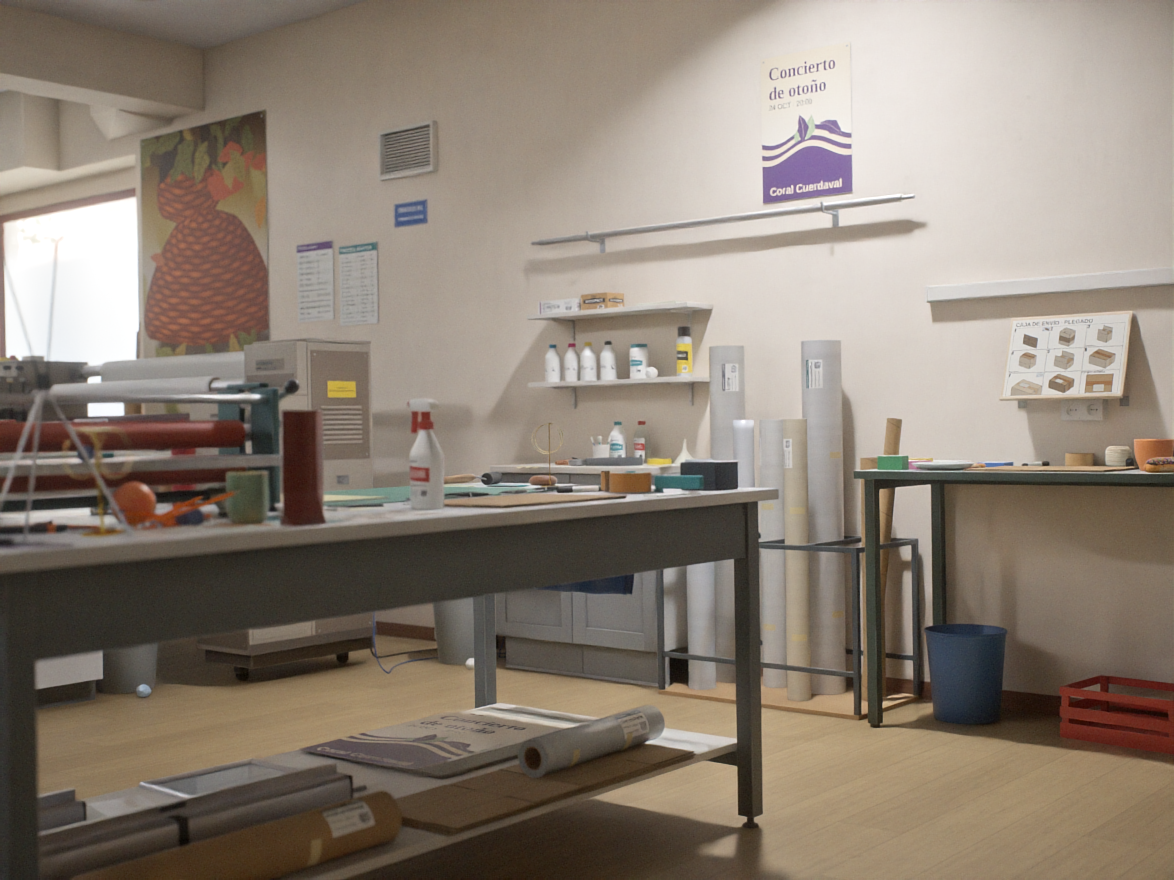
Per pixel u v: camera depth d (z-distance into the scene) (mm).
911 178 5577
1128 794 4126
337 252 7723
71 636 2333
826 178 5809
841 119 5761
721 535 3748
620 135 6485
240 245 8243
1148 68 4999
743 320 6080
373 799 2957
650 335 6394
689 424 6266
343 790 3181
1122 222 5064
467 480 4418
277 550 2651
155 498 2739
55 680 5650
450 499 3530
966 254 5438
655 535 3531
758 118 6018
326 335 7791
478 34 7036
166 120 8628
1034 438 5279
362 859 2882
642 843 3725
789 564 5493
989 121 5372
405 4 7360
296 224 7937
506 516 3050
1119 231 5071
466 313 7117
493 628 4480
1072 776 4343
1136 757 4570
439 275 7233
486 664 4455
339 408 6394
